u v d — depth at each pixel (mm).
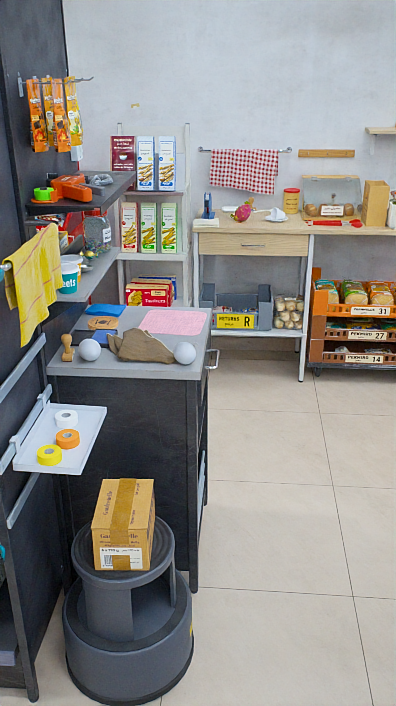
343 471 2743
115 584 1622
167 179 2870
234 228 3120
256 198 3475
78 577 1922
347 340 3370
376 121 3256
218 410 3215
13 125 1460
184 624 1774
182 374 1750
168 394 1800
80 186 1610
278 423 3100
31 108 1514
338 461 2810
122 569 1649
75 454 1560
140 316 2116
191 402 1792
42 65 1685
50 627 2002
